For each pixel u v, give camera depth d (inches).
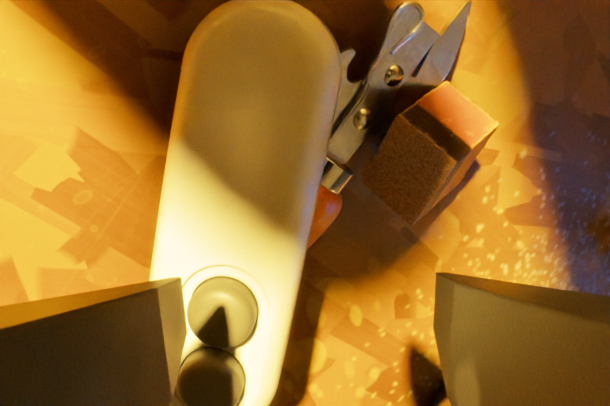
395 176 7.22
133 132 6.62
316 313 9.02
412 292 9.65
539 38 8.28
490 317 3.12
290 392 9.64
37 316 2.53
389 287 9.38
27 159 6.27
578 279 11.51
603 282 11.98
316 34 5.45
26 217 6.56
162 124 6.72
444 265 9.66
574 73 8.87
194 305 5.72
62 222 6.77
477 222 9.50
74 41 5.91
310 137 5.59
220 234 5.80
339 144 7.16
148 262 7.47
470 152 6.98
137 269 7.46
